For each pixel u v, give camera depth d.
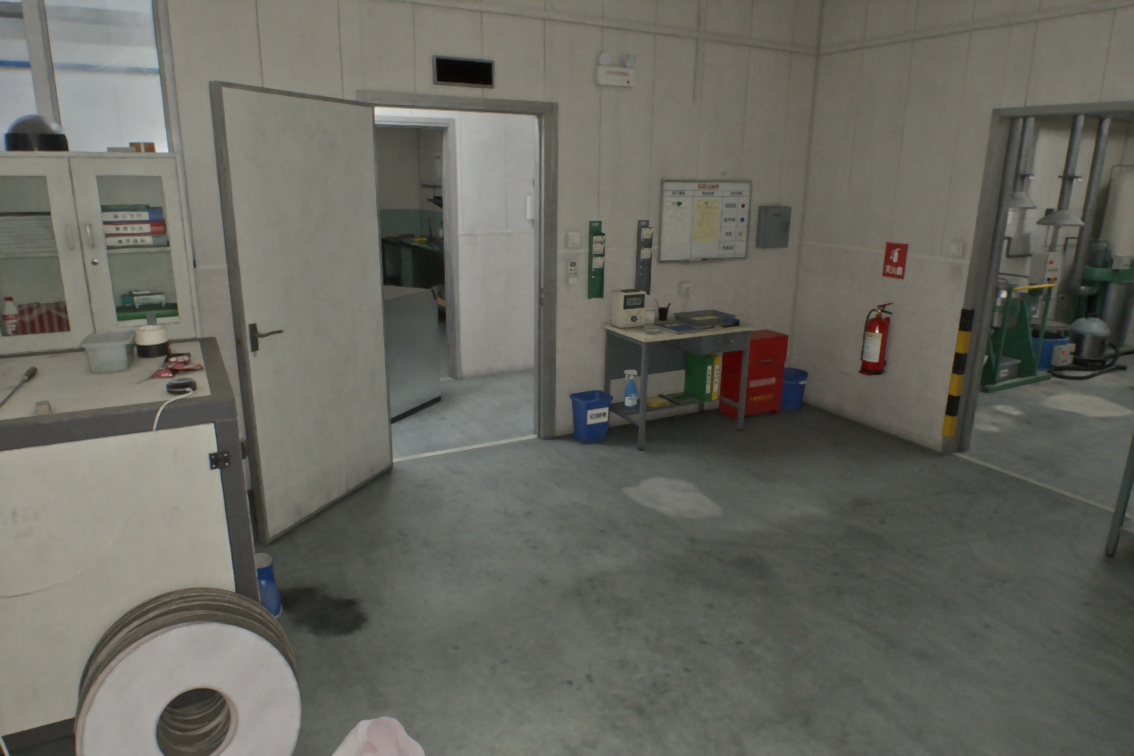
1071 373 6.735
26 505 1.839
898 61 4.648
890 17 4.657
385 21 3.766
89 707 1.850
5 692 1.917
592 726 2.324
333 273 3.642
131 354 2.496
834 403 5.469
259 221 3.145
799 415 5.424
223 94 2.886
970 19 4.197
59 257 3.002
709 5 4.680
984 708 2.410
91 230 3.034
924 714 2.384
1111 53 3.582
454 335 6.119
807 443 4.852
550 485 4.142
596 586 3.128
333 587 3.085
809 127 5.342
